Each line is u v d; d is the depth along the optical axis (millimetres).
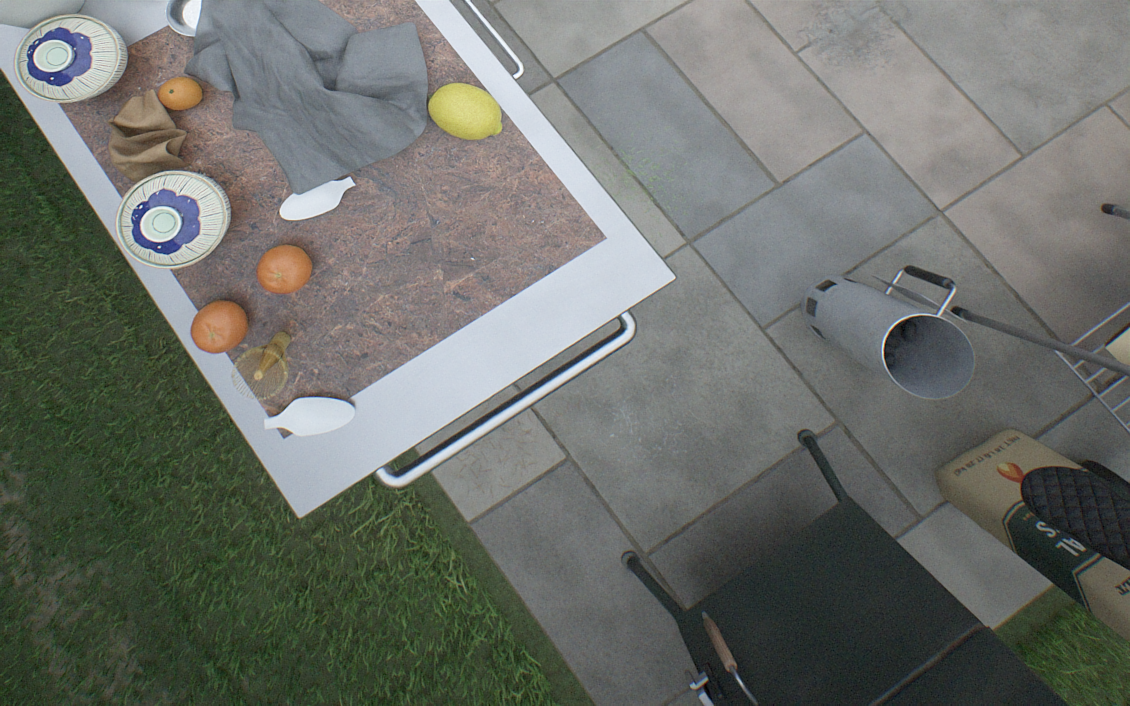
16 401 1554
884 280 1501
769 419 1574
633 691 1452
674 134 1715
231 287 790
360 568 1489
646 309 1624
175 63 847
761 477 1549
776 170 1698
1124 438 1574
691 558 1509
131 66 845
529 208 814
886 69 1759
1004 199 1691
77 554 1488
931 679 995
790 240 1662
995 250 1664
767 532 1523
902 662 1036
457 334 783
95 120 830
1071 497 1127
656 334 1612
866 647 1082
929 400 1587
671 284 1637
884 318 1377
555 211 813
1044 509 1132
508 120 837
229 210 759
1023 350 1614
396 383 771
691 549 1513
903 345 1511
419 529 1502
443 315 786
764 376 1594
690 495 1538
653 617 1483
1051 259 1661
